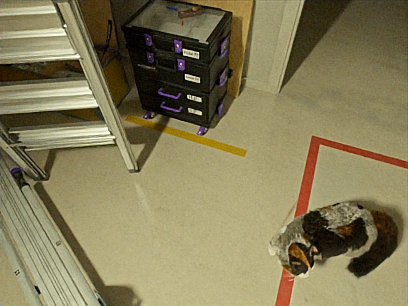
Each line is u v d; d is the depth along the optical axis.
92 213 1.224
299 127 1.528
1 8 0.710
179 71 1.202
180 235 1.163
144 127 1.531
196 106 1.349
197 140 1.473
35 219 1.132
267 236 1.159
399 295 1.024
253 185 1.307
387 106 1.626
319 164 1.378
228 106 1.630
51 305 0.944
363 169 1.360
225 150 1.432
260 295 1.025
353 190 1.289
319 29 2.142
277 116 1.579
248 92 1.703
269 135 1.493
